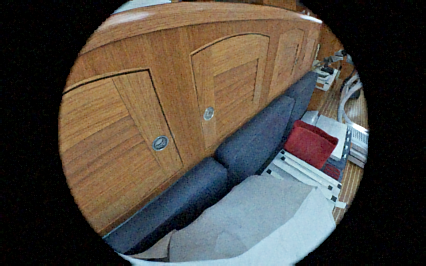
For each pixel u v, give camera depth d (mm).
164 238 291
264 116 687
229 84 439
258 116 694
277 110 721
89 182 253
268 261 247
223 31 321
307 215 325
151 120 300
